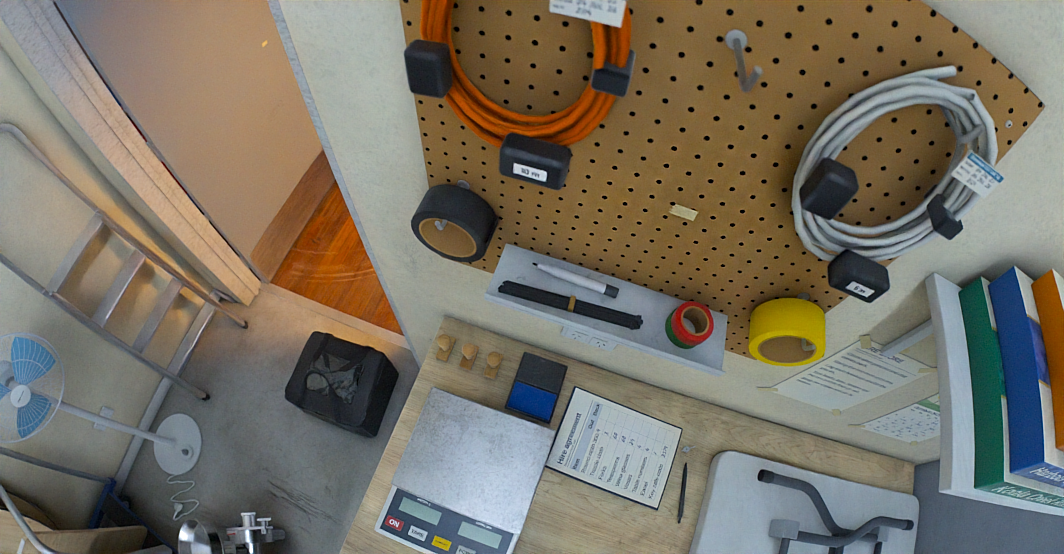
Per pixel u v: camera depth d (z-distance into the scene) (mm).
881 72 212
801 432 855
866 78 224
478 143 487
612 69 282
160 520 1571
